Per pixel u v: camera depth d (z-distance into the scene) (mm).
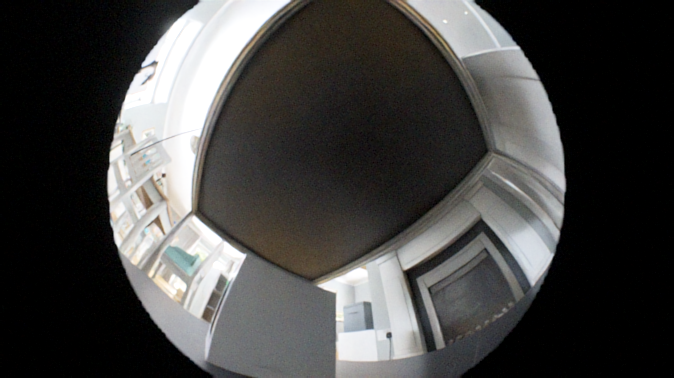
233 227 665
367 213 590
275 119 409
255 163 483
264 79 339
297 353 130
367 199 555
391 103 383
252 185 529
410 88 352
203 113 1605
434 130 414
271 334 141
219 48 1036
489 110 370
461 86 313
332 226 627
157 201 422
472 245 508
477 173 444
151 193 394
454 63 254
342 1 188
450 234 664
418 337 345
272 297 210
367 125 422
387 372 99
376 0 174
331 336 203
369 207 574
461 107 356
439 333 297
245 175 506
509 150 373
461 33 761
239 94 354
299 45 288
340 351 614
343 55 311
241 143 443
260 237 688
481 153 437
